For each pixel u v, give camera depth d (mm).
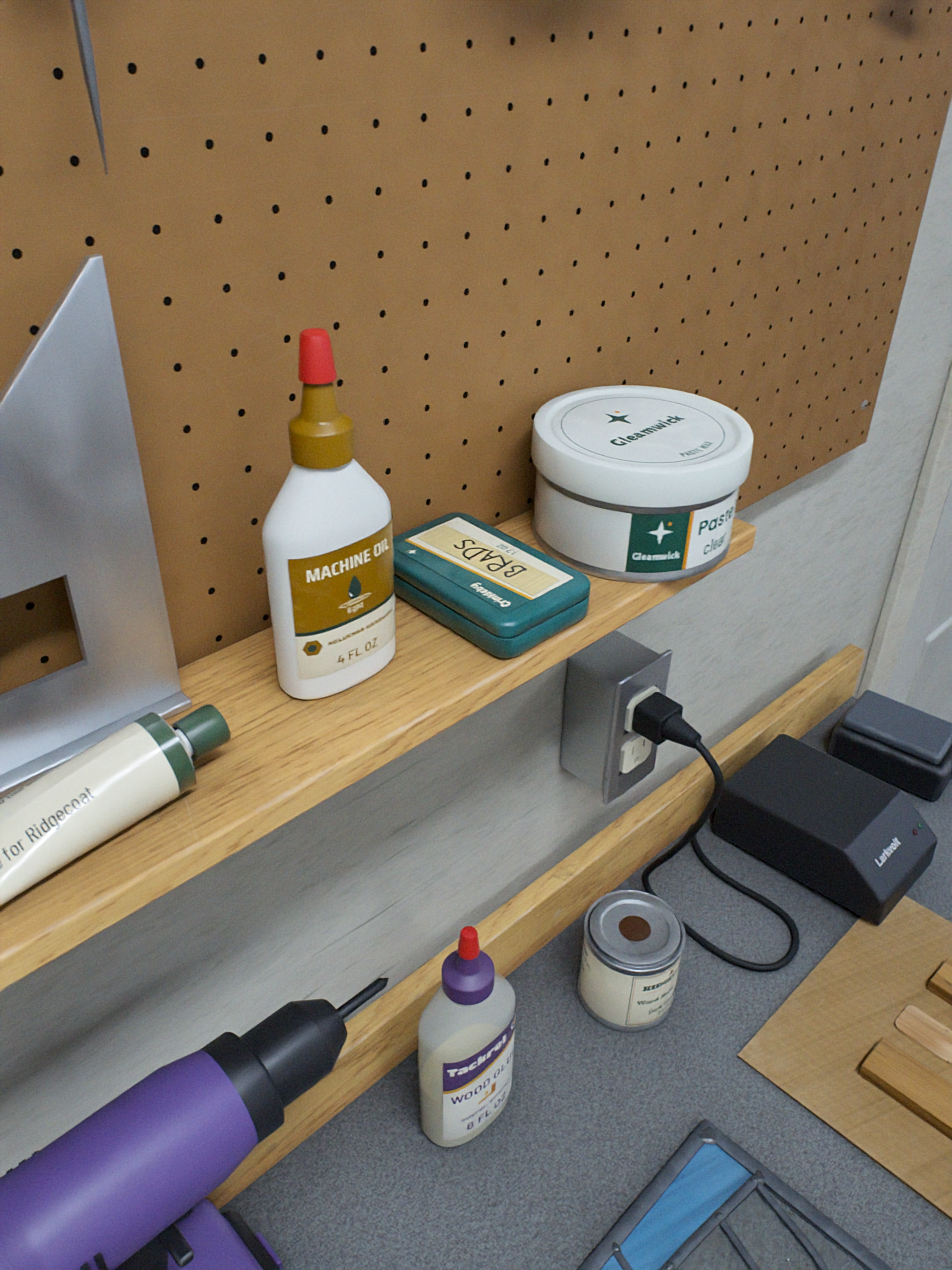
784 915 854
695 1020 777
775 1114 717
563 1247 642
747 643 941
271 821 386
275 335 422
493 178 467
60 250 348
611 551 507
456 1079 646
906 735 977
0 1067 519
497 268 492
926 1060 748
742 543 561
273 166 389
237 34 359
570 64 470
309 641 413
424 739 432
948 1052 751
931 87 703
